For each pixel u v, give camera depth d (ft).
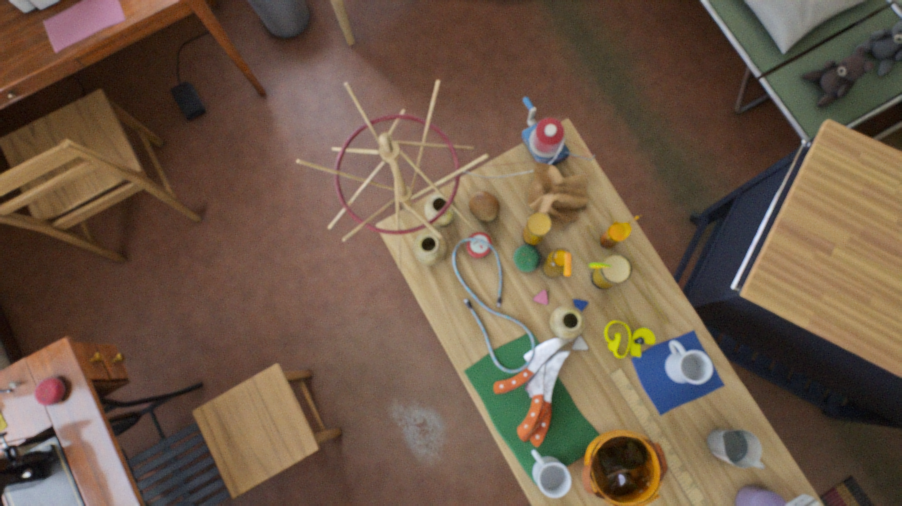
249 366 7.883
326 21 8.811
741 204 6.449
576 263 5.419
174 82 8.700
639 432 5.123
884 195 5.001
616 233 5.091
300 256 8.146
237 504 7.558
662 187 8.168
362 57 8.683
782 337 5.522
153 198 8.372
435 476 7.544
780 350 5.911
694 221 7.967
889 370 4.796
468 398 7.714
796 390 7.117
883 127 8.228
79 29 6.136
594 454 5.079
